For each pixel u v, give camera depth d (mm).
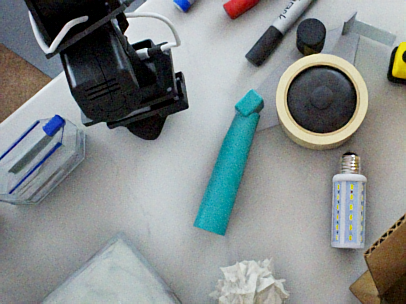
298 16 1055
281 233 1026
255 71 1057
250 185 1035
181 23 1068
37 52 1810
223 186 988
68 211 1031
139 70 950
